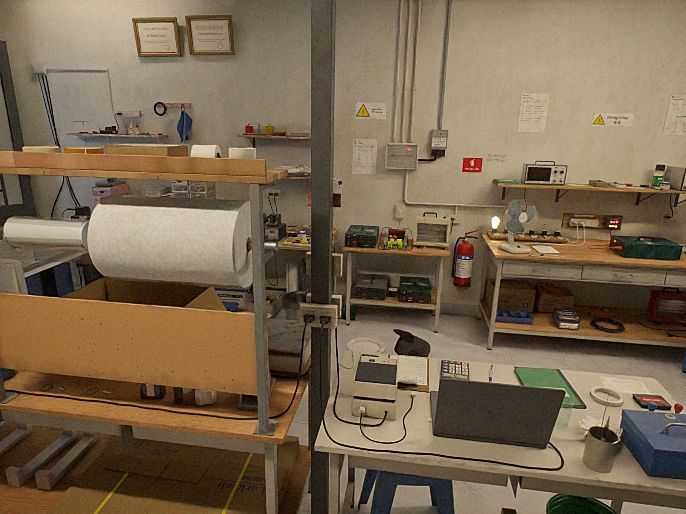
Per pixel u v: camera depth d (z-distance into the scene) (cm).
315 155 135.1
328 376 157.5
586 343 364.7
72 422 150.1
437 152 373.8
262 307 116.8
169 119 405.8
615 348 357.2
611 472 123.7
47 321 131.7
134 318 126.8
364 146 386.0
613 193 366.6
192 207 117.9
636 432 128.7
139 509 163.3
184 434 144.3
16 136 408.3
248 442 141.3
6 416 153.9
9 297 131.3
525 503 207.1
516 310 373.7
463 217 390.3
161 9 380.3
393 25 356.7
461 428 132.9
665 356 346.1
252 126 387.6
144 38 386.2
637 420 131.6
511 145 368.2
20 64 412.7
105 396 144.8
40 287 387.0
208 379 128.7
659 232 369.5
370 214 402.1
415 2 349.9
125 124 413.4
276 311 404.1
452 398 127.1
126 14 385.8
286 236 379.2
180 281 122.6
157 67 394.4
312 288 147.3
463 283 389.1
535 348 354.6
